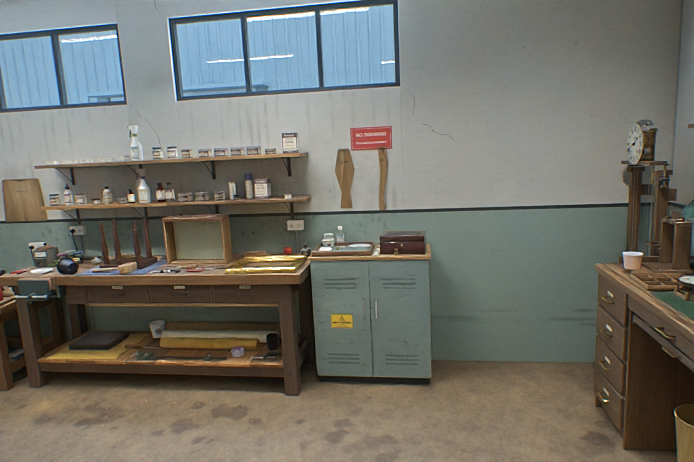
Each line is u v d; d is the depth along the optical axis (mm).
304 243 3852
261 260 3589
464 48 3433
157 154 3745
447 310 3775
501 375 3557
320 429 2985
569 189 3492
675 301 2223
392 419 3056
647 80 3298
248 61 3704
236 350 3541
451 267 3712
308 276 3771
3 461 2818
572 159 3454
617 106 3353
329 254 3405
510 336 3737
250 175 3691
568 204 3510
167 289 3430
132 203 3835
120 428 3103
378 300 3385
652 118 3333
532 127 3457
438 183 3620
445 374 3614
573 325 3652
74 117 3957
